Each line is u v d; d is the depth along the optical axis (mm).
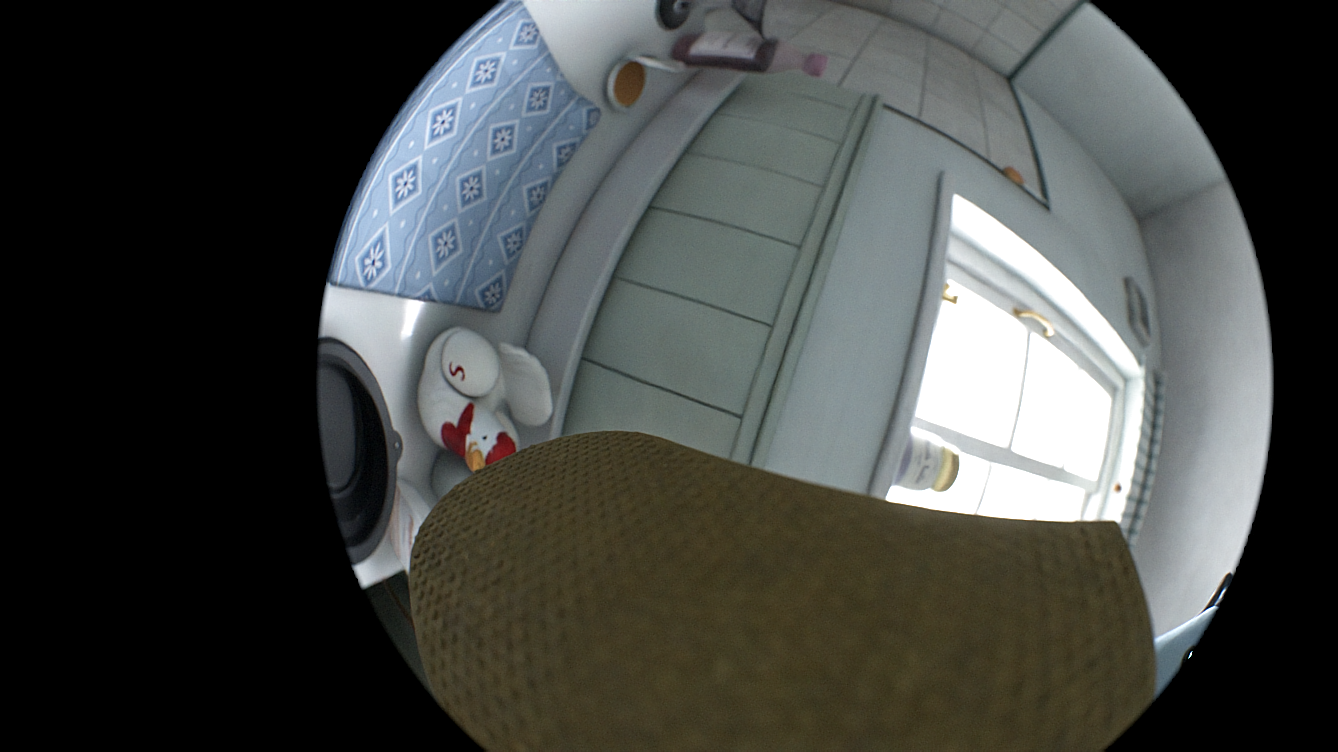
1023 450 497
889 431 319
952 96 381
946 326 482
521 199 144
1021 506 533
